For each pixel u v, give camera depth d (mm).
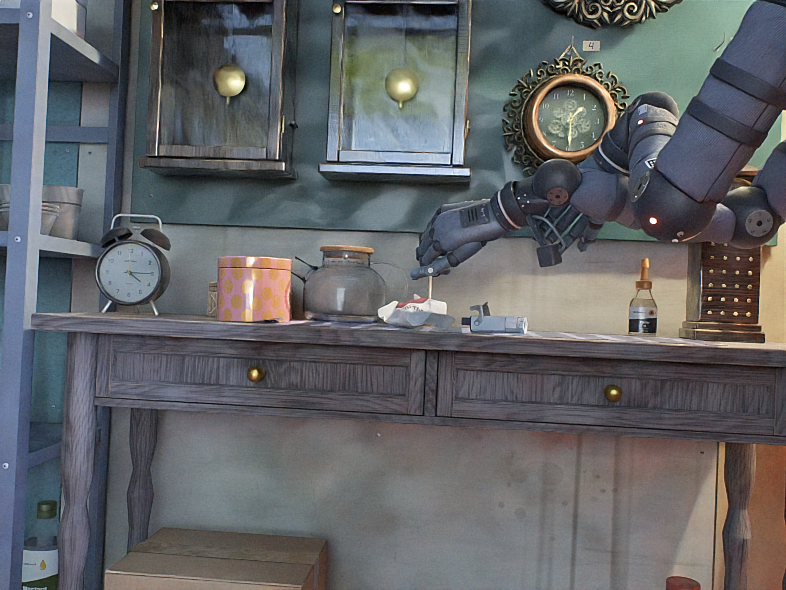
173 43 1371
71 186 1434
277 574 1121
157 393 1089
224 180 1397
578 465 1348
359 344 1022
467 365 1054
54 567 1314
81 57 1275
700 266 1188
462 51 1256
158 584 1099
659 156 735
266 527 1391
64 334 1429
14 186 1118
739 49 669
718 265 1185
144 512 1320
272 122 1283
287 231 1399
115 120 1417
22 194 1117
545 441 1353
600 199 945
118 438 1417
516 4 1360
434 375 1057
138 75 1414
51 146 1439
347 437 1382
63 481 1088
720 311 1183
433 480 1368
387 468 1375
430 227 1046
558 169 941
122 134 1409
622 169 988
